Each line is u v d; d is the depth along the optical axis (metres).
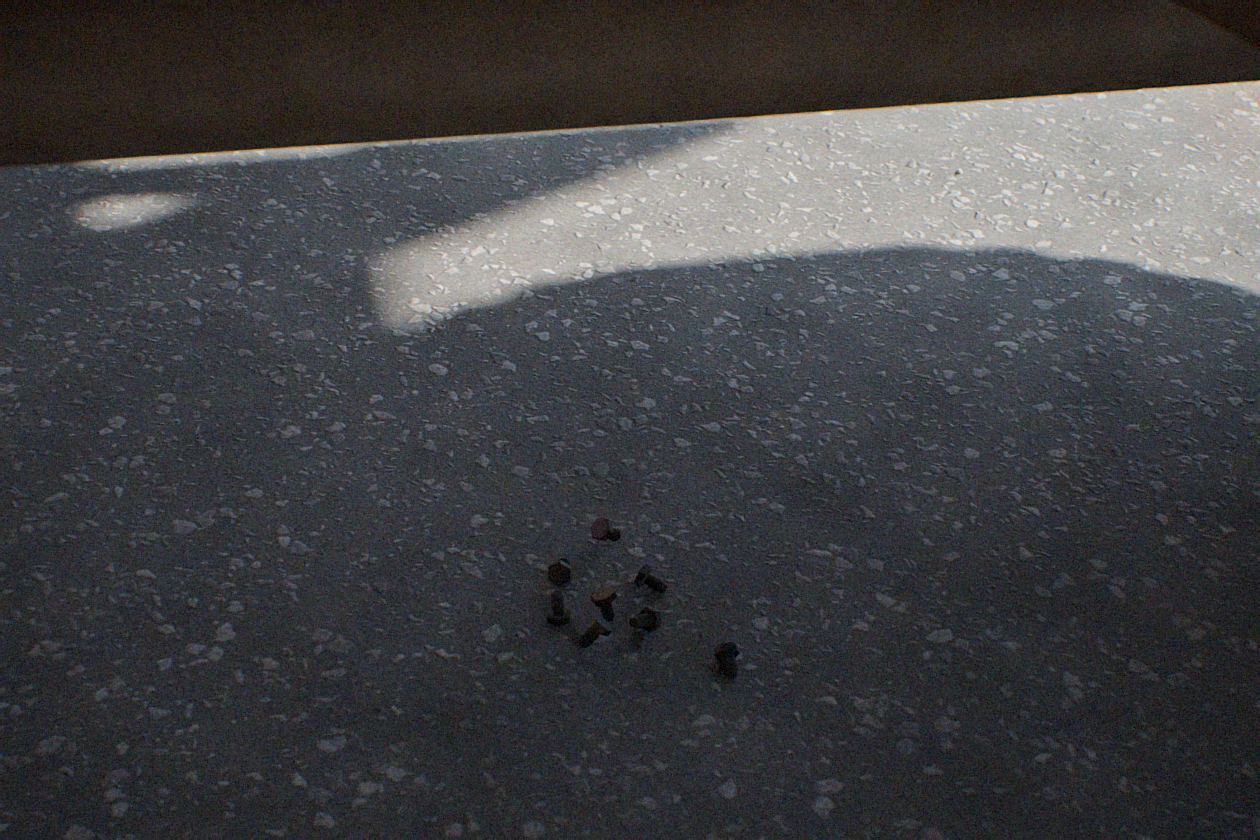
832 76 0.507
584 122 0.507
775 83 0.504
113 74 0.456
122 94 0.458
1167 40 0.525
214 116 0.470
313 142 0.492
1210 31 0.526
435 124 0.490
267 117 0.474
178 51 0.458
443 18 0.471
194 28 0.457
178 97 0.463
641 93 0.496
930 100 0.531
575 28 0.480
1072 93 0.544
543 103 0.491
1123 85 0.543
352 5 0.466
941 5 0.503
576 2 0.479
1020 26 0.511
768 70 0.500
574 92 0.491
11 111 0.455
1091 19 0.515
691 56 0.491
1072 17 0.513
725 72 0.497
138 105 0.462
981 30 0.508
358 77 0.471
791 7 0.492
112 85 0.457
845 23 0.498
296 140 0.488
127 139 0.470
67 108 0.458
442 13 0.471
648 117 0.510
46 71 0.452
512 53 0.478
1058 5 0.511
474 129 0.500
